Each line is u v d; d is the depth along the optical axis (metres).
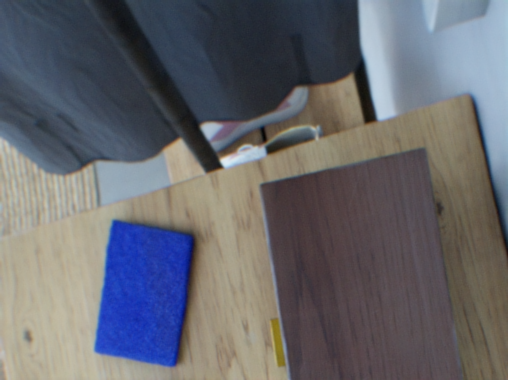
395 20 0.868
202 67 0.746
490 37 0.479
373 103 1.348
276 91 0.855
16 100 0.713
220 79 0.773
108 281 0.538
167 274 0.538
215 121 0.893
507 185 0.518
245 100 0.831
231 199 0.549
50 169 0.869
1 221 1.469
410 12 0.756
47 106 0.746
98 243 0.548
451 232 0.548
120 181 1.478
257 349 0.546
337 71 0.868
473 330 0.546
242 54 0.732
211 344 0.546
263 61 0.771
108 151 0.866
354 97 1.308
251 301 0.547
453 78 0.618
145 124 0.818
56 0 0.566
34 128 0.768
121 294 0.537
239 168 0.550
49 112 0.758
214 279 0.547
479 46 0.512
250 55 0.742
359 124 1.306
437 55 0.665
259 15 0.697
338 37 0.790
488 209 0.549
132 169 1.479
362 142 0.551
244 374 0.545
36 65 0.636
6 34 0.581
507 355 0.546
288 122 1.306
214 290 0.547
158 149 0.887
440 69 0.665
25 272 0.547
